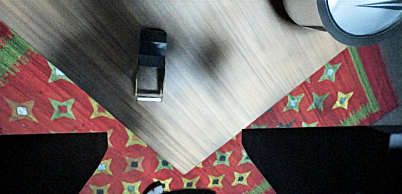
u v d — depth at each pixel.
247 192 1.311
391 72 1.169
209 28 0.180
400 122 1.326
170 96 0.197
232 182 1.257
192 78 0.194
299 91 1.105
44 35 0.161
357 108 1.218
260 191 1.328
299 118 1.170
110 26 0.166
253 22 0.185
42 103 0.898
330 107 1.181
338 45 0.208
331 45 0.207
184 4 0.170
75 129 0.966
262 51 0.196
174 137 0.213
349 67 1.105
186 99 0.201
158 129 0.207
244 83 0.205
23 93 0.871
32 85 0.866
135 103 0.193
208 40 0.184
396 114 1.294
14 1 0.150
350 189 0.057
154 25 0.172
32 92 0.875
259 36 0.191
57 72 0.864
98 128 0.985
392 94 1.221
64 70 0.172
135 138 1.037
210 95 0.203
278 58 0.202
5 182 0.054
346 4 0.182
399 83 1.208
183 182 1.191
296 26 0.193
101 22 0.164
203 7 0.173
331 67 1.085
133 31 0.171
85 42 0.167
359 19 0.164
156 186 1.100
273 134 0.090
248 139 0.113
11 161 0.056
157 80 0.189
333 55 0.211
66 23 0.160
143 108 0.196
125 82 0.185
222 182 1.243
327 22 0.130
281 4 0.184
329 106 1.177
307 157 0.072
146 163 1.101
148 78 0.187
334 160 0.061
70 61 0.171
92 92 0.183
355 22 0.165
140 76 0.185
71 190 0.081
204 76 0.195
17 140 0.057
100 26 0.165
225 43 0.188
